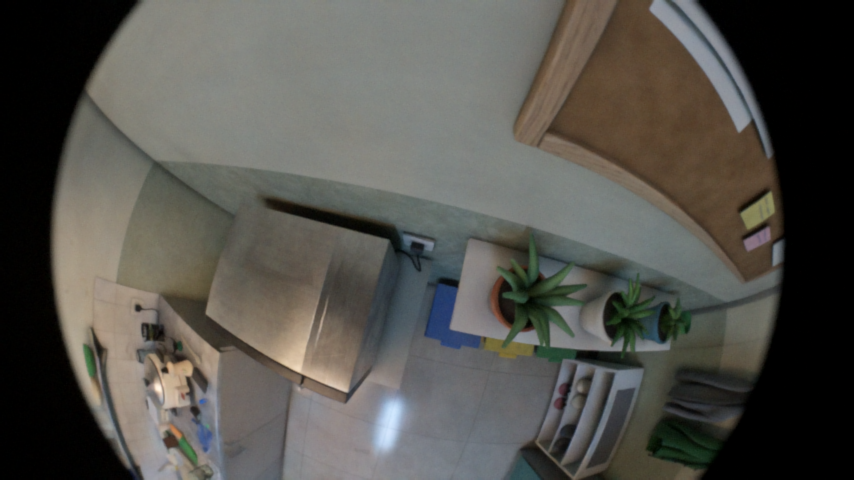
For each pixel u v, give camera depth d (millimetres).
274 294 456
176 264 728
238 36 107
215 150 347
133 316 401
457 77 150
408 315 721
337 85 180
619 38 55
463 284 454
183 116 223
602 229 287
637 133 108
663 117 79
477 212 371
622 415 665
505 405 1272
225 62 135
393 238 663
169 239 665
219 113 226
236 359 694
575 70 89
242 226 506
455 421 1250
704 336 367
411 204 410
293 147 304
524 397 1283
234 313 438
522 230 385
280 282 464
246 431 677
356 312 448
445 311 1027
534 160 215
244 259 479
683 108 58
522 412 1245
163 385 344
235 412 629
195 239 855
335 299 455
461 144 229
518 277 321
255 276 467
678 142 84
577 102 117
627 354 945
